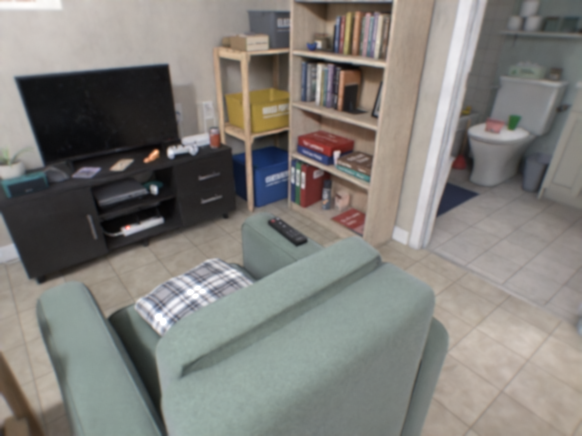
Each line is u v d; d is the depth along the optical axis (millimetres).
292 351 597
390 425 850
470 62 1752
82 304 948
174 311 1044
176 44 2225
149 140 2168
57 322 894
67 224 1859
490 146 2751
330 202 2472
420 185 2075
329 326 644
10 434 1037
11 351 1562
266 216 1344
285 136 2896
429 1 1677
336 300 701
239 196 2818
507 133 2796
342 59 1878
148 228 2252
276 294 655
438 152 1916
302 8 2067
